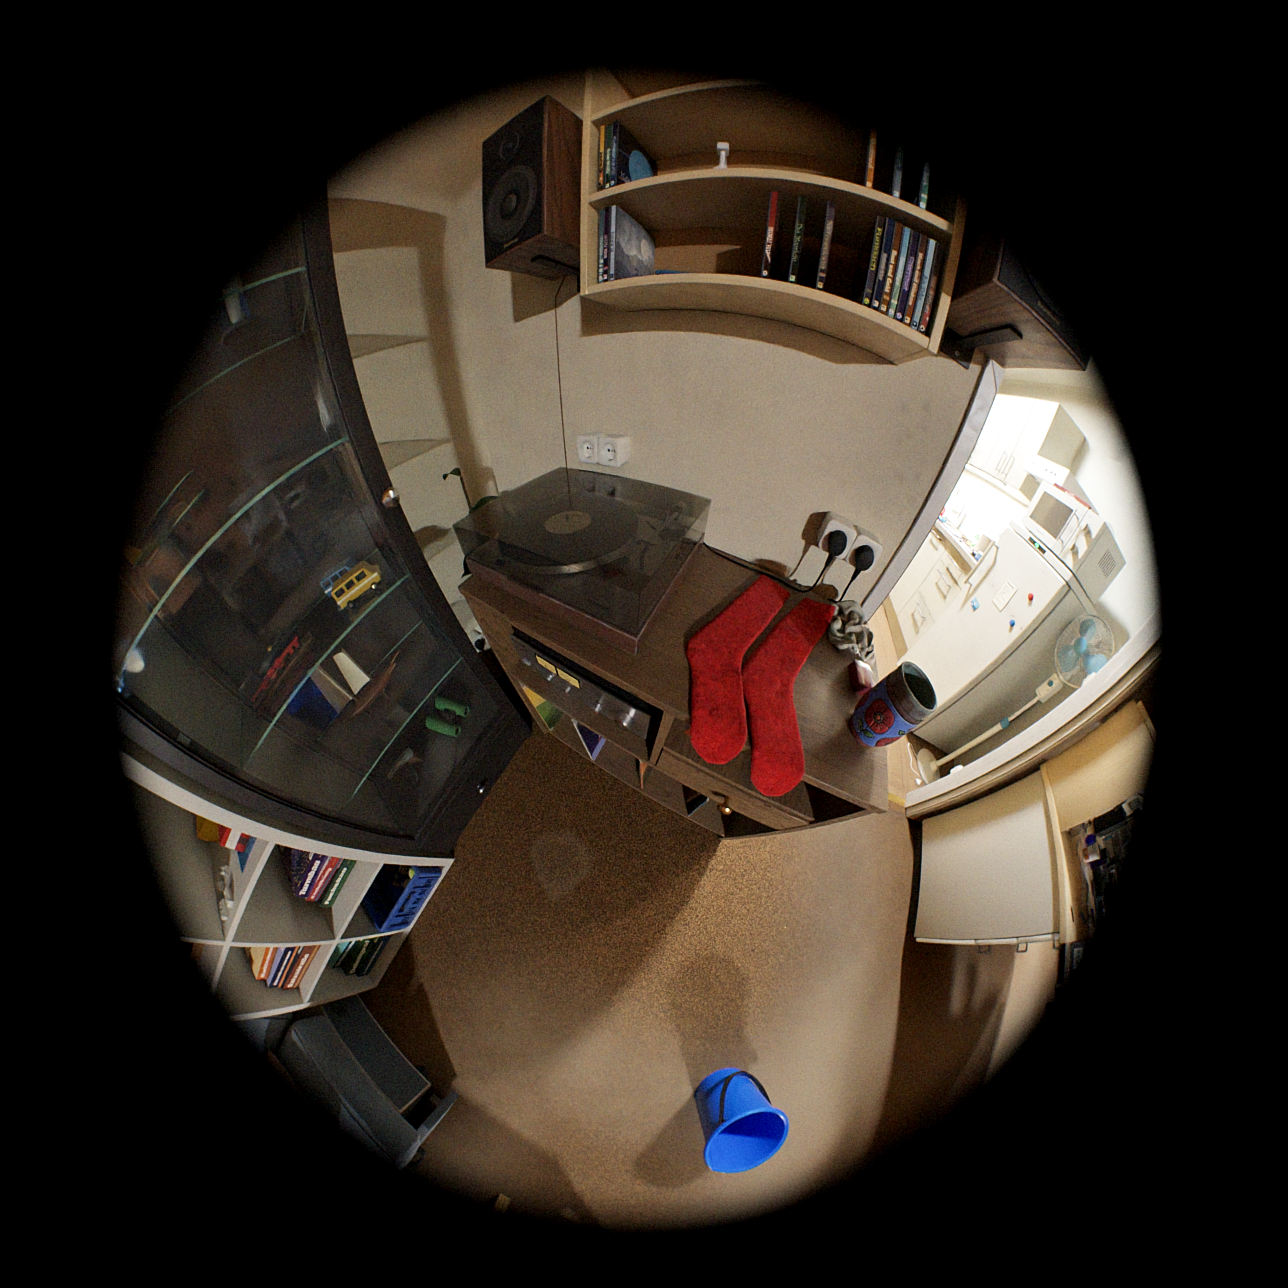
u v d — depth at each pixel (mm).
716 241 163
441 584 781
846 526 370
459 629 545
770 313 213
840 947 528
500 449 699
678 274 173
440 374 438
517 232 122
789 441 367
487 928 603
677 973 562
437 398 474
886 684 250
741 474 459
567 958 582
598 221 137
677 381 387
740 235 142
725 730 313
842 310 124
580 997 497
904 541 337
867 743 281
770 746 299
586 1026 428
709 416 410
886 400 221
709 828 808
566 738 995
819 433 328
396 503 289
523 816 876
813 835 831
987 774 425
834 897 661
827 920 610
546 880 744
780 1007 431
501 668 1239
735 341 290
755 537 534
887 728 243
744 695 350
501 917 638
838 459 337
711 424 419
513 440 654
